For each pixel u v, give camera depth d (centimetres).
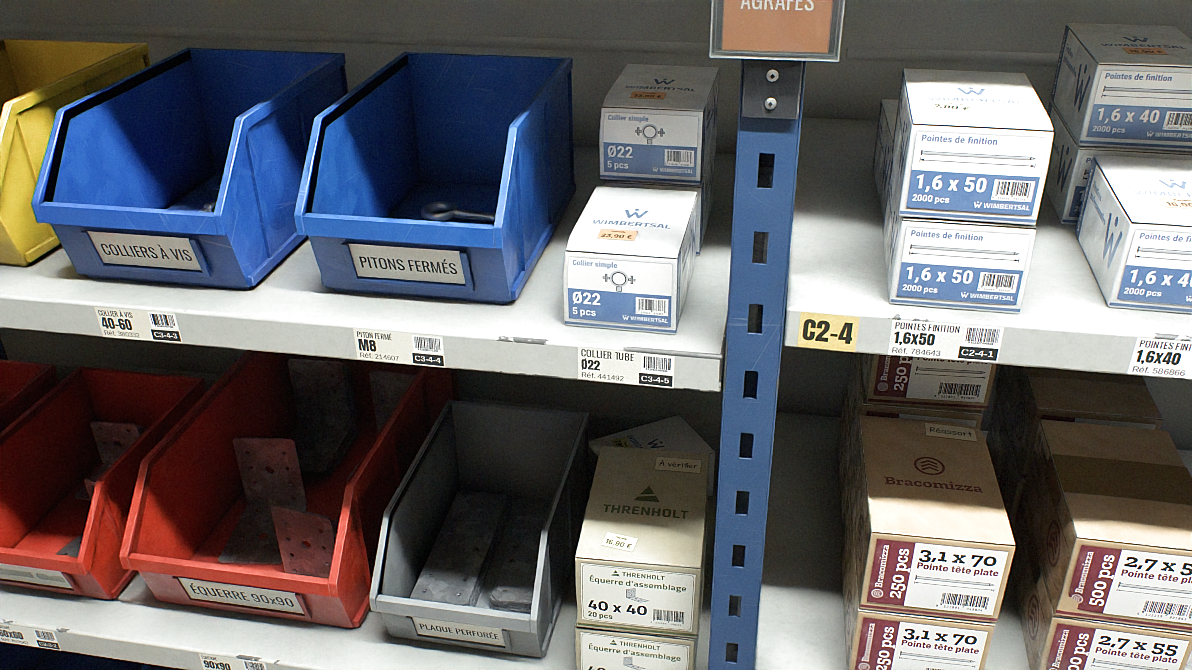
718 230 84.6
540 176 79.1
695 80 80.8
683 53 97.9
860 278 67.7
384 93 83.3
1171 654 75.7
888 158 75.0
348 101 76.6
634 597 81.4
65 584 97.2
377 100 82.0
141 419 114.4
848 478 93.8
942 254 62.0
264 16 104.4
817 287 66.7
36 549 104.2
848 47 94.6
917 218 61.6
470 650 92.4
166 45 108.1
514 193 71.9
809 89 97.3
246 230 75.1
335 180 75.5
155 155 86.6
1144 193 64.1
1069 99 75.2
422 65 87.8
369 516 96.1
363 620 95.9
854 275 68.1
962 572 73.8
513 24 99.7
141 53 91.8
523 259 75.2
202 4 105.0
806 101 97.9
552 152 82.5
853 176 83.8
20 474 104.4
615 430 121.4
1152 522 73.6
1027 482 87.4
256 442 105.2
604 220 71.9
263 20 104.6
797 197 80.1
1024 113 59.6
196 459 101.9
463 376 121.8
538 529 102.5
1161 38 73.8
